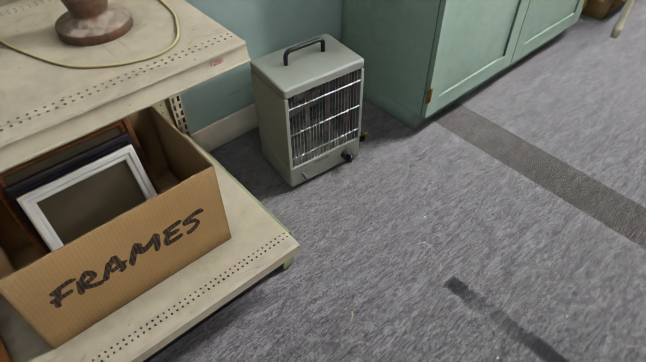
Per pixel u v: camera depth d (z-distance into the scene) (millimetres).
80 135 703
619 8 2235
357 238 1328
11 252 1099
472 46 1539
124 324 980
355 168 1521
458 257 1279
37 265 807
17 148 661
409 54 1487
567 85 1816
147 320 986
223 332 1141
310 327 1146
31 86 738
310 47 1332
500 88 1809
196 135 1508
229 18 1366
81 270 877
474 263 1265
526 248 1296
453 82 1588
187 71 777
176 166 1192
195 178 942
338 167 1526
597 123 1657
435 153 1564
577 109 1713
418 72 1494
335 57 1294
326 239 1328
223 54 806
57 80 748
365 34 1599
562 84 1821
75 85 738
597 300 1184
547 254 1281
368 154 1566
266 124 1389
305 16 1554
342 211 1398
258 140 1623
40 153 678
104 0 818
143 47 814
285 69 1257
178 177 1238
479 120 1679
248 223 1160
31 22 882
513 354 1092
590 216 1370
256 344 1118
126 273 960
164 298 1021
